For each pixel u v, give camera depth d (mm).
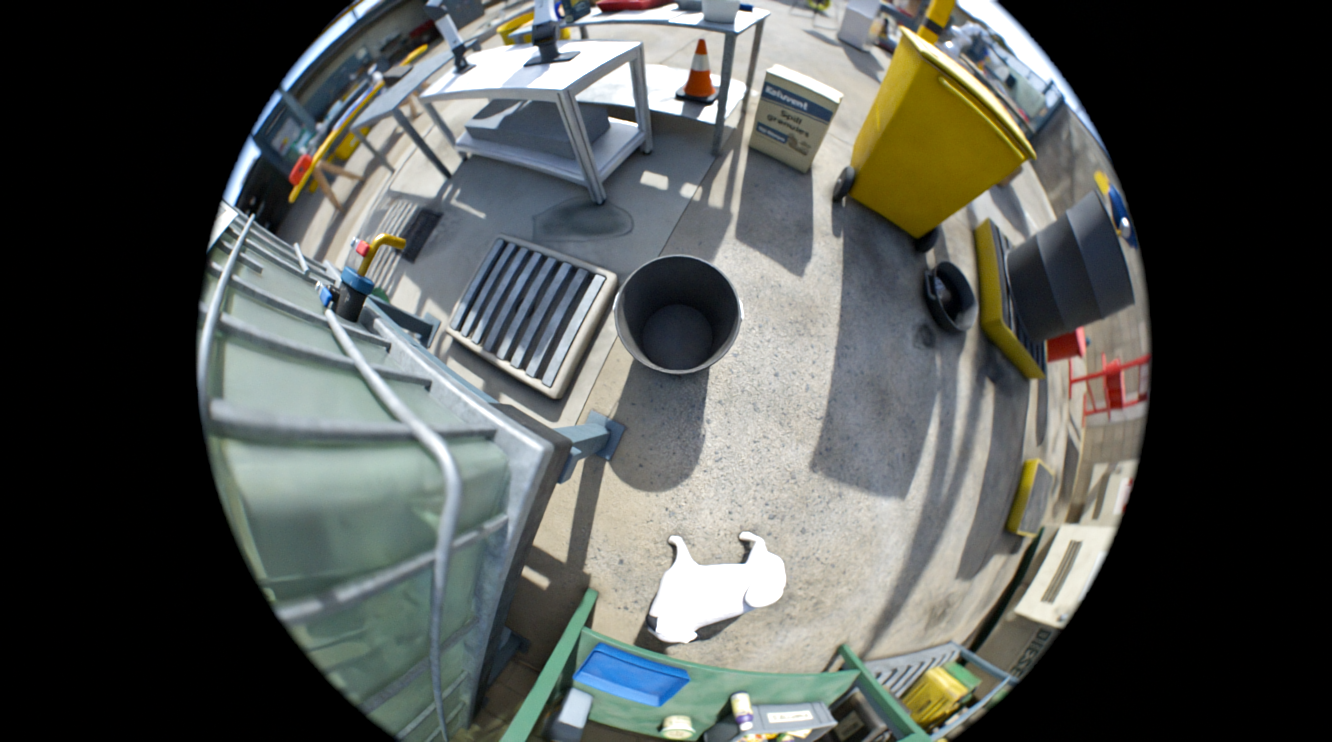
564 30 840
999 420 869
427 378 334
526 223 1058
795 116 845
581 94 1013
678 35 1448
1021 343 777
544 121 879
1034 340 747
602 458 889
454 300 999
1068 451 743
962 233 1072
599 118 889
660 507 859
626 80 1031
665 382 934
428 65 646
